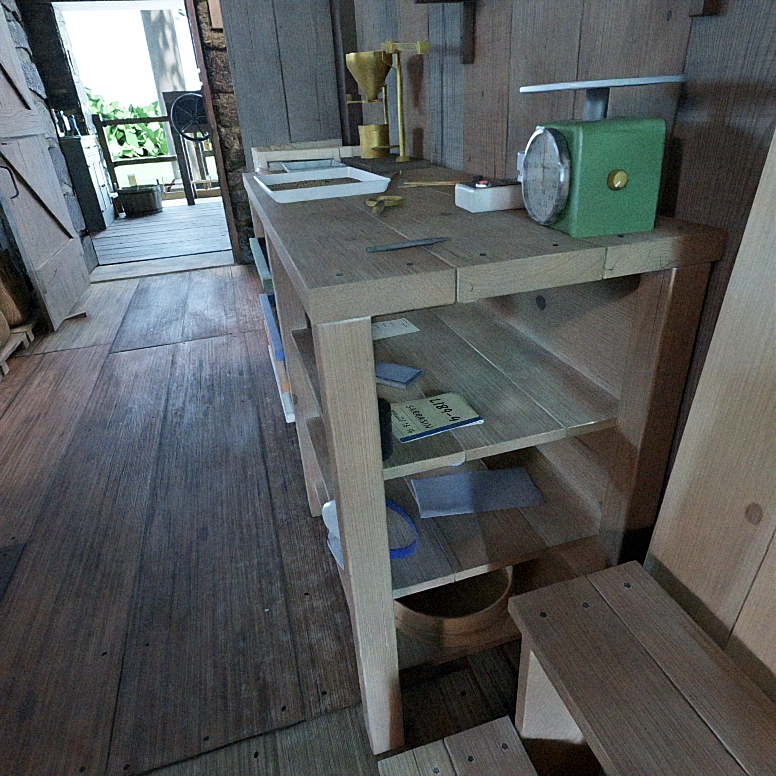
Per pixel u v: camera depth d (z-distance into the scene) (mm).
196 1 3347
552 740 757
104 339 2846
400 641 1006
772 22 570
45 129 3618
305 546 1410
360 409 626
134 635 1197
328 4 2086
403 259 623
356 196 1079
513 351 1072
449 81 1345
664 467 828
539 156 696
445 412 870
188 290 3568
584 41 851
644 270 650
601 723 509
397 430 830
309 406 1347
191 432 1954
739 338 560
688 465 645
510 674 1065
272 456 1790
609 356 886
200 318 3054
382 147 1493
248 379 2317
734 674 543
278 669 1103
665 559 700
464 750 719
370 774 921
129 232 5554
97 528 1522
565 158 634
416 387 967
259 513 1537
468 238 696
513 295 1164
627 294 817
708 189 683
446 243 679
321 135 2280
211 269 4015
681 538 669
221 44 3463
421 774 697
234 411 2072
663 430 791
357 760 942
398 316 1286
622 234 669
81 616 1254
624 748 488
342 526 706
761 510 558
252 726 1003
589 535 945
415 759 713
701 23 649
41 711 1055
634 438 801
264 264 1368
